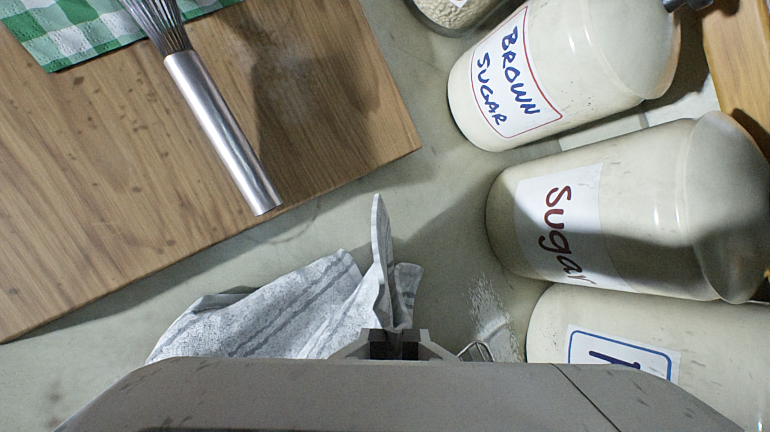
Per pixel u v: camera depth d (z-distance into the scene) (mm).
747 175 208
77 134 196
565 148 438
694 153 207
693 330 261
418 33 346
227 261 246
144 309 220
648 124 364
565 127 296
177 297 230
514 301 382
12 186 182
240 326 217
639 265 236
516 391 102
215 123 206
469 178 364
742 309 257
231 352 218
